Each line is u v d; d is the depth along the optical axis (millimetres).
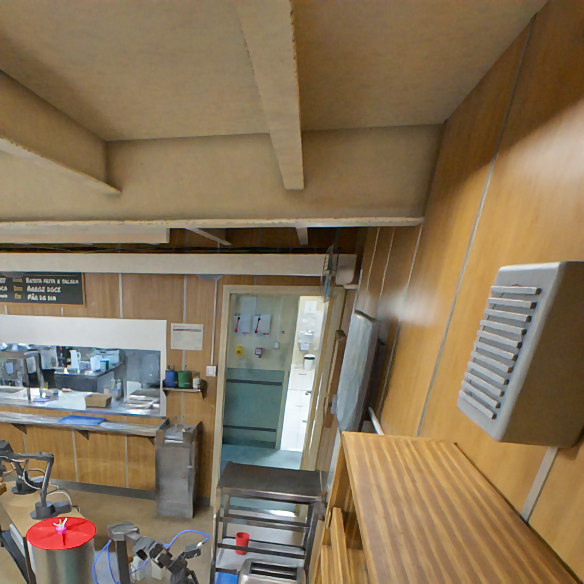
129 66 985
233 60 951
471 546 513
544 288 449
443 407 955
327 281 2781
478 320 830
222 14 787
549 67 692
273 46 569
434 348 1080
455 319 958
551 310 446
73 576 2626
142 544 1473
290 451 6585
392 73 1000
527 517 573
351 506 949
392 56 925
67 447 5045
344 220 1417
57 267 3440
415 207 1408
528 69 768
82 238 2683
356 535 975
